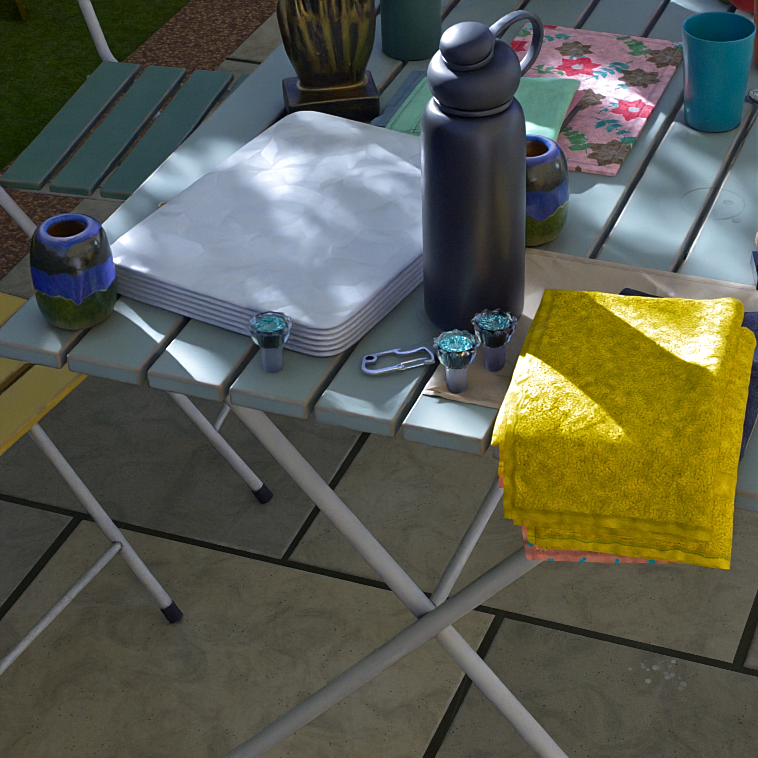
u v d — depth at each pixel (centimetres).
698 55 191.0
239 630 243.1
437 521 259.6
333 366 164.1
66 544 258.6
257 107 204.4
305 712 200.8
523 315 169.0
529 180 173.3
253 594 248.7
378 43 216.4
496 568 180.0
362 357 164.7
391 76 210.2
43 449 238.1
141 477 270.0
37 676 237.5
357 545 187.7
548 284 173.0
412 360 162.7
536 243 177.4
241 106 204.7
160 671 237.4
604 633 240.5
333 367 164.0
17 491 268.4
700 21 195.1
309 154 187.8
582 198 185.8
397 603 246.2
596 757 222.9
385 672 235.9
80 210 333.3
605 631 240.6
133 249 174.2
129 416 282.3
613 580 248.5
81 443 277.2
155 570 253.4
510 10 222.4
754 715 227.5
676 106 202.1
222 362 164.8
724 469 145.1
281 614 245.3
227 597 248.4
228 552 256.2
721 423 147.1
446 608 184.9
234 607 246.7
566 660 236.5
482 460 270.5
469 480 266.8
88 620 245.7
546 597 246.2
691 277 173.1
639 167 190.7
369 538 187.8
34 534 260.7
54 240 164.6
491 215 157.6
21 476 271.2
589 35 215.0
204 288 168.2
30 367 217.8
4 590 251.4
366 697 232.4
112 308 170.1
